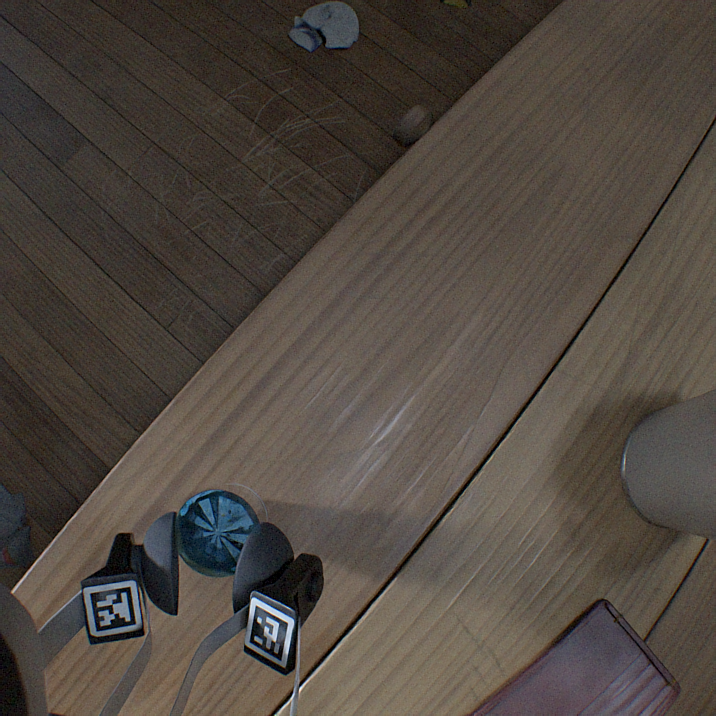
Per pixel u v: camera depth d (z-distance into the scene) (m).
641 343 0.344
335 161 1.147
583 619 0.302
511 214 0.348
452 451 0.317
